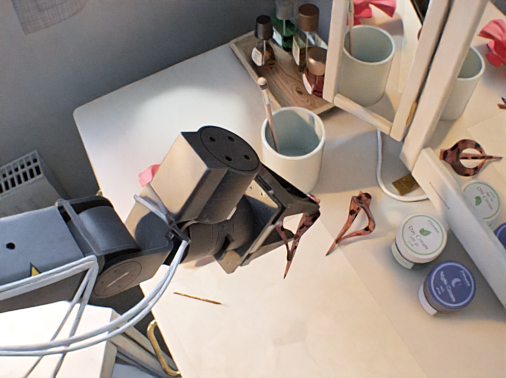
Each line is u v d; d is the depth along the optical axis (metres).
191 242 0.435
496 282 0.573
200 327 0.620
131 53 0.920
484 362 0.581
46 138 0.985
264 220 0.495
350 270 0.648
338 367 0.590
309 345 0.605
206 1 0.904
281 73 0.798
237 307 0.631
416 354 0.592
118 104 0.790
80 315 0.330
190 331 0.618
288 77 0.794
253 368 0.594
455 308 0.570
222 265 0.535
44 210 0.358
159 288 0.345
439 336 0.601
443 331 0.604
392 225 0.676
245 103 0.780
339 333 0.610
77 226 0.357
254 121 0.763
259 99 0.783
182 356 0.603
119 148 0.750
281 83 0.789
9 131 0.916
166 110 0.780
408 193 0.698
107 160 0.741
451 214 0.613
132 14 0.846
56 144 1.014
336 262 0.654
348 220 0.647
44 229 0.346
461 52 0.464
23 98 0.870
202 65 0.821
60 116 0.957
